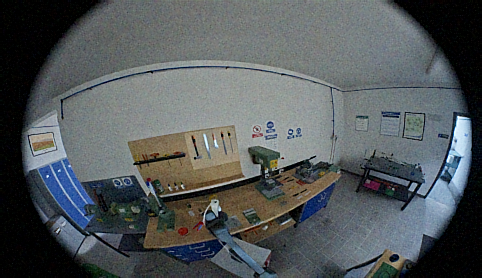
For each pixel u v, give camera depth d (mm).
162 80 859
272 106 1437
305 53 882
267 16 378
